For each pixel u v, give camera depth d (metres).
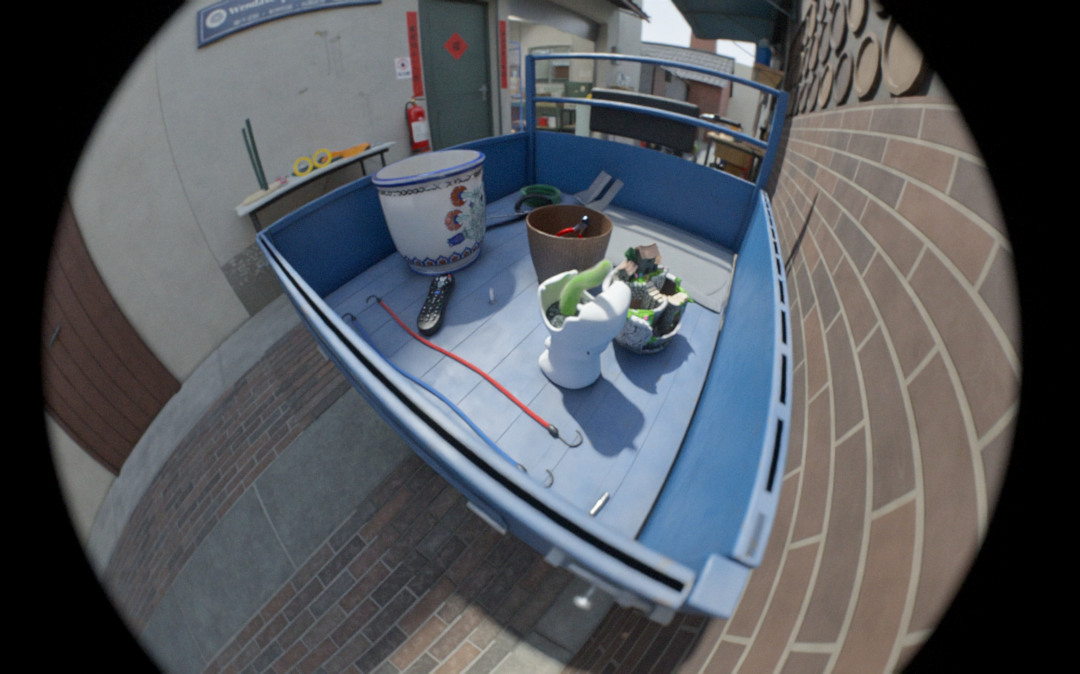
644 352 0.535
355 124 1.449
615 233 0.879
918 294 0.119
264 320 1.442
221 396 1.038
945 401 0.064
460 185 0.567
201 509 0.626
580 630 0.569
